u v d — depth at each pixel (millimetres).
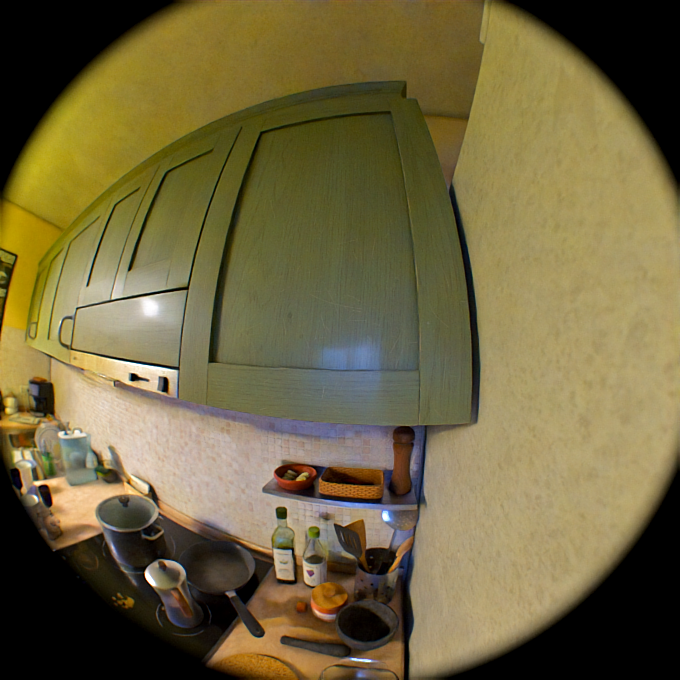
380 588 335
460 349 237
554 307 109
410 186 282
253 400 267
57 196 706
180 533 503
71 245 558
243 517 565
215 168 367
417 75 538
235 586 344
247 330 293
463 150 214
